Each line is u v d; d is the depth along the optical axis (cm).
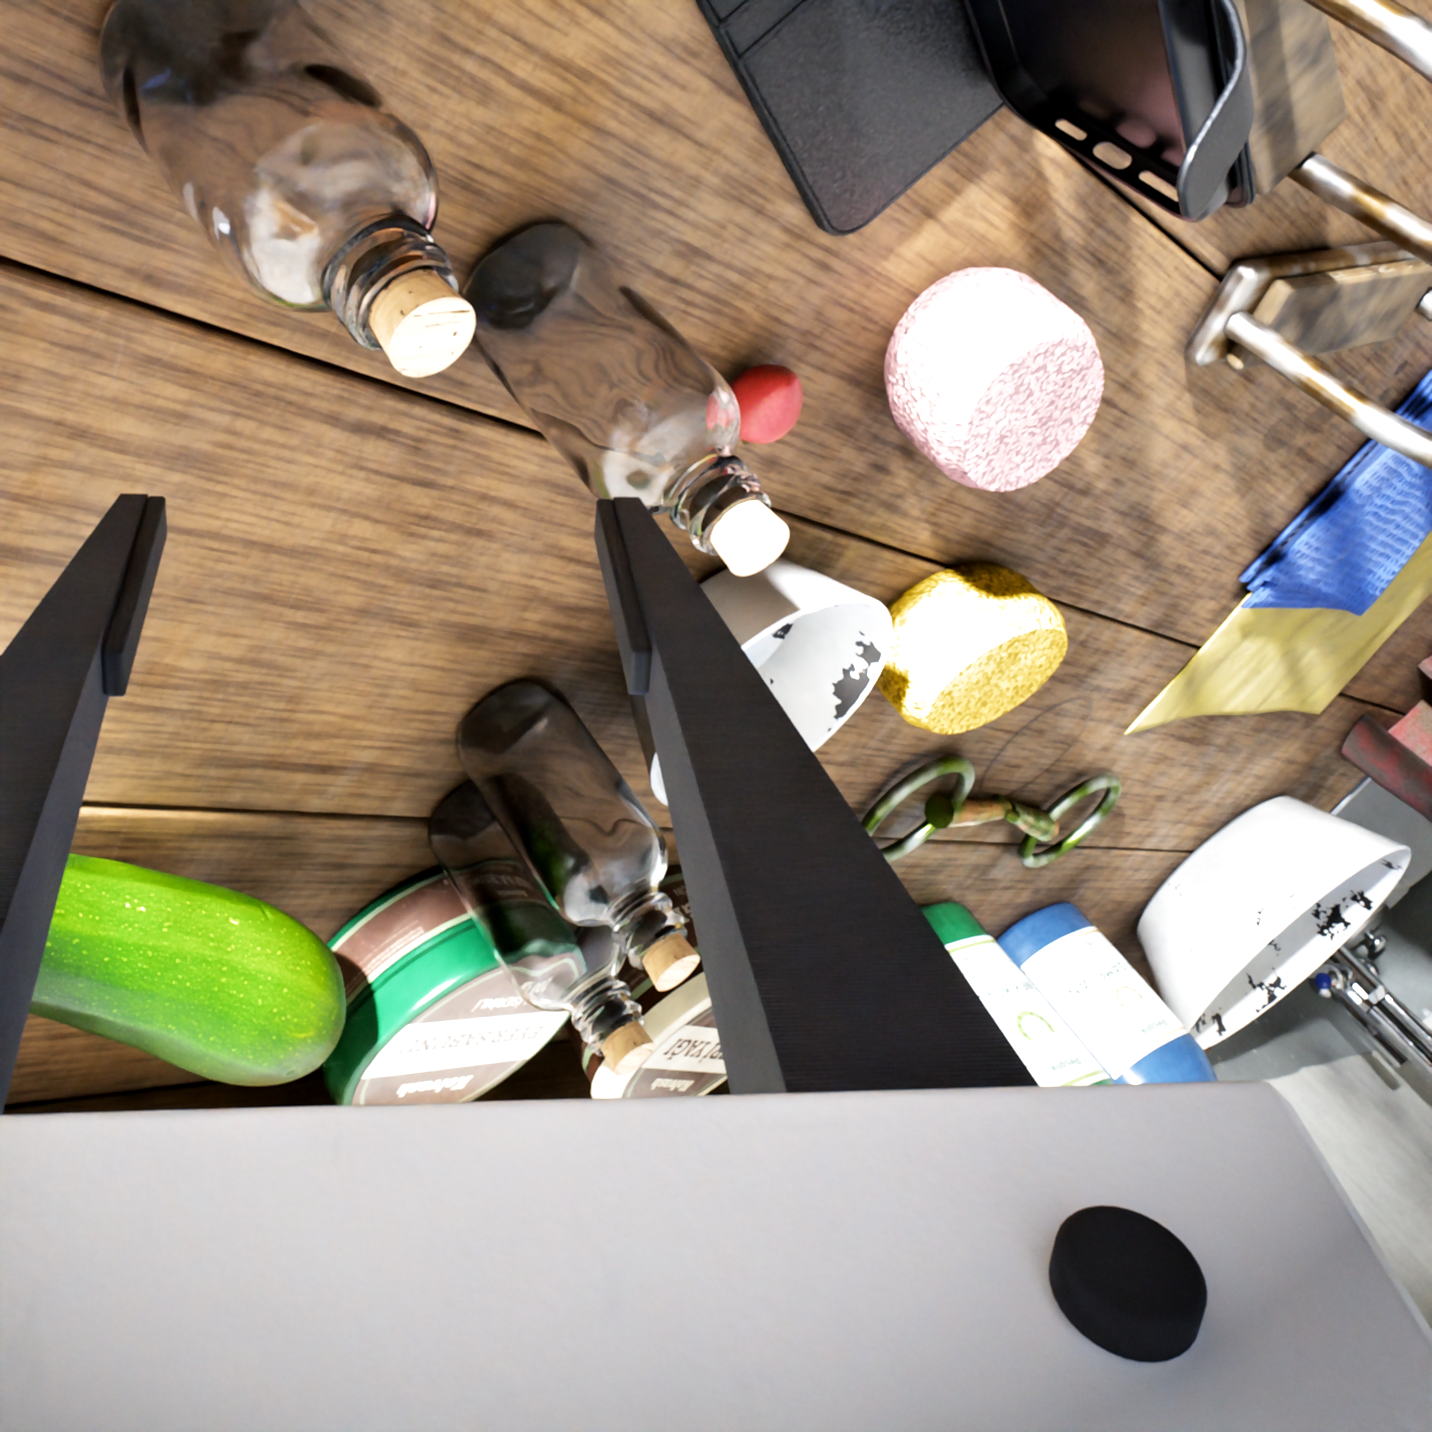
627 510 18.7
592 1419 6.1
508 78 36.6
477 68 35.9
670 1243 6.8
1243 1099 7.7
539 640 51.5
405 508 44.0
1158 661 84.0
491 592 48.5
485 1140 7.3
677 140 40.8
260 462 39.9
